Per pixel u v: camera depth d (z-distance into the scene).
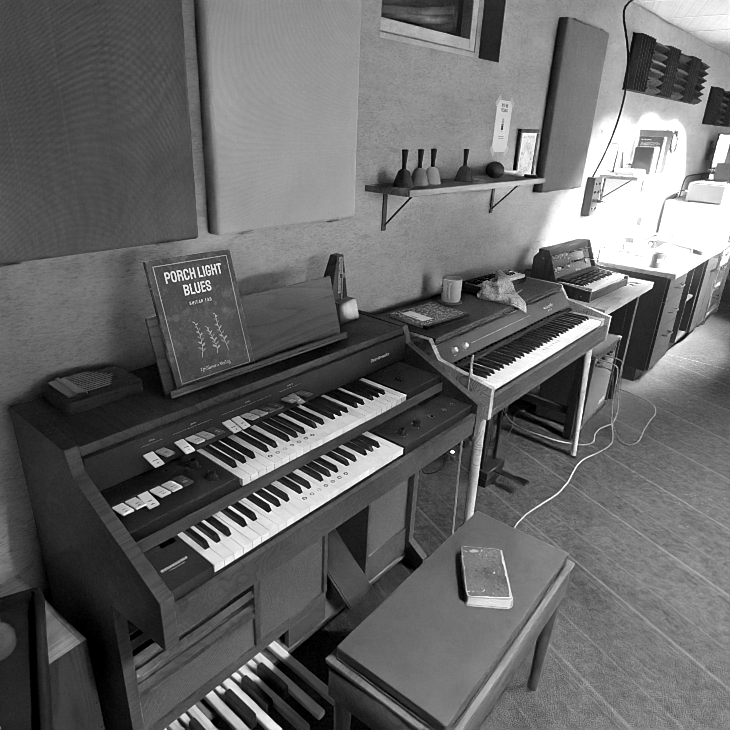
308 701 1.566
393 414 1.676
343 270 1.873
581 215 3.635
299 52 1.591
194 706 1.539
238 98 1.488
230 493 1.256
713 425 3.356
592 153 3.506
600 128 3.490
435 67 2.137
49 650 1.223
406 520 2.138
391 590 2.063
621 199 4.156
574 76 2.912
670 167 4.882
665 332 3.917
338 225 1.982
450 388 1.836
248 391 1.443
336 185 1.848
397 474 1.526
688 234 4.454
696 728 1.632
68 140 1.209
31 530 1.448
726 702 1.711
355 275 2.128
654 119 4.208
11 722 0.680
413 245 2.354
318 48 1.637
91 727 1.331
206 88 1.431
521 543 1.562
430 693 1.138
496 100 2.519
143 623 1.090
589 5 2.928
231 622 1.531
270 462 1.347
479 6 2.399
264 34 1.492
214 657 1.524
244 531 1.212
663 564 2.250
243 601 1.540
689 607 2.050
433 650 1.232
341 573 1.900
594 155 3.539
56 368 1.379
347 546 2.026
